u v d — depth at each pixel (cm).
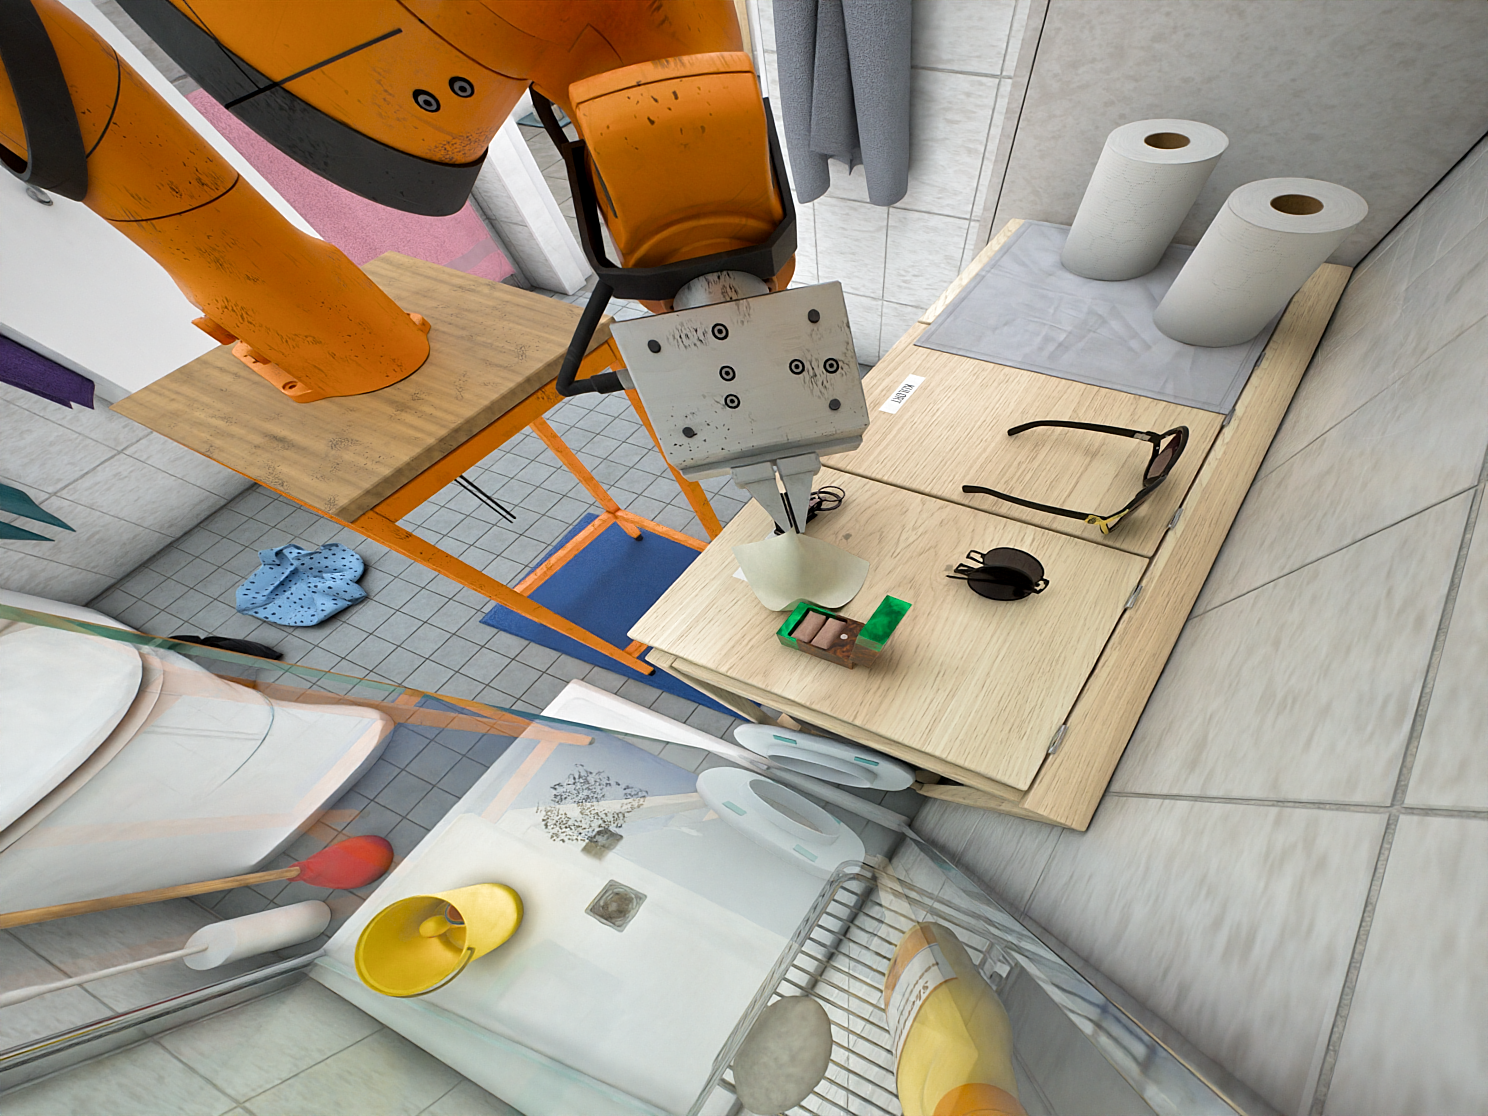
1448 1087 9.9
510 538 119.3
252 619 113.6
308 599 112.1
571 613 109.4
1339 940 13.4
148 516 117.9
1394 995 11.6
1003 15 69.8
